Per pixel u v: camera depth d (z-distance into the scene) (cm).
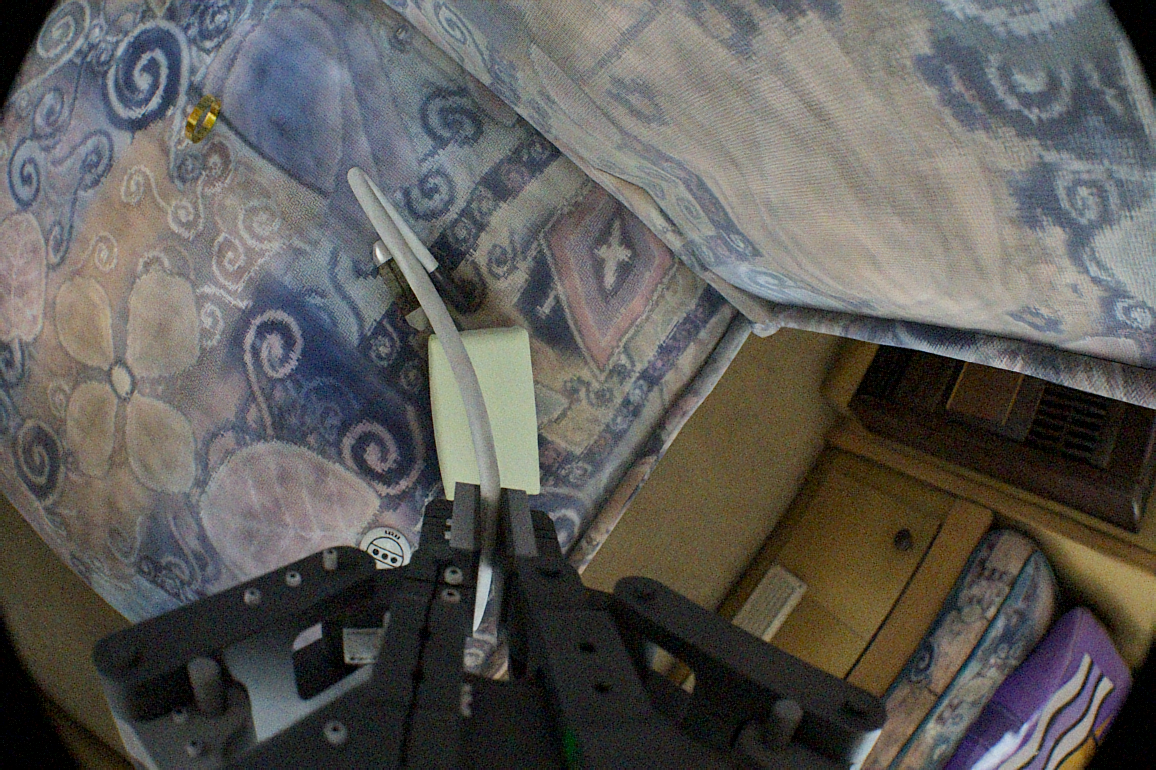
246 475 22.6
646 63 14.0
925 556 59.5
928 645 49.7
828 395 83.2
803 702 7.5
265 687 7.0
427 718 5.4
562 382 26.2
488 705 6.9
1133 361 9.1
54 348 18.5
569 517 28.3
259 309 21.9
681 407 29.0
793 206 15.5
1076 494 40.4
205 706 5.5
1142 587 33.0
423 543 11.7
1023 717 39.6
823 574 71.0
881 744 46.1
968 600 48.5
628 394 27.9
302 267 22.1
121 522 20.7
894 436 71.7
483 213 23.8
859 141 11.0
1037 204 7.7
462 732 6.3
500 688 7.3
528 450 23.9
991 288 11.2
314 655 9.1
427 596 9.0
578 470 27.7
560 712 6.5
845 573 67.9
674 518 80.3
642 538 79.1
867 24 7.8
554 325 25.6
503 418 23.3
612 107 17.5
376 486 24.3
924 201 10.7
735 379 80.1
